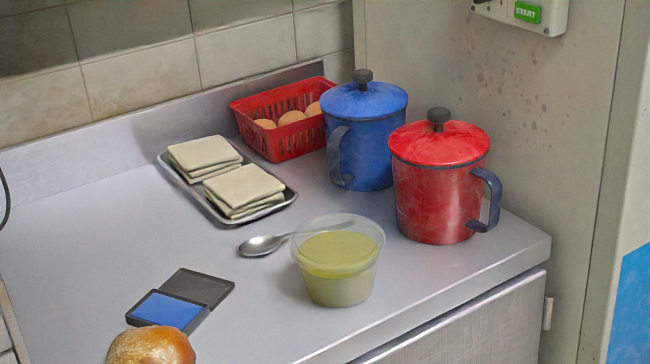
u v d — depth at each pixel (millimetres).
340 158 1182
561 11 928
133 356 817
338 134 1122
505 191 1151
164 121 1315
